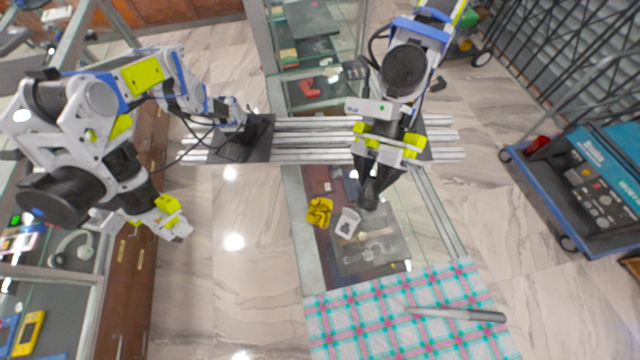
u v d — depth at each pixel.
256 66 2.602
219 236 1.722
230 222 1.769
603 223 1.333
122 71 0.330
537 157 1.680
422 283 0.667
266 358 1.373
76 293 1.164
